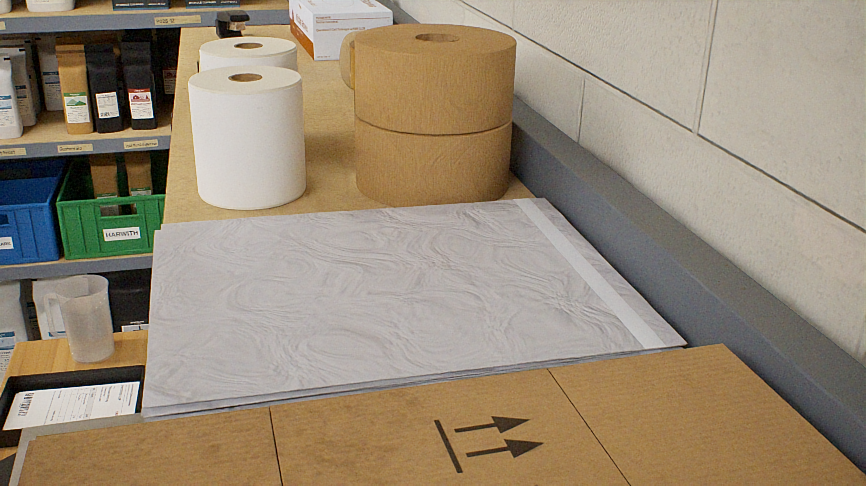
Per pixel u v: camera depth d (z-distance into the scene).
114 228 2.657
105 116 2.539
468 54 0.704
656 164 0.680
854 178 0.464
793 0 0.500
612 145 0.754
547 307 0.568
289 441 0.392
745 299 0.509
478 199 0.761
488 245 0.654
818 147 0.491
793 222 0.519
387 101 0.727
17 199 2.946
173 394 0.466
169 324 0.533
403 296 0.575
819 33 0.481
